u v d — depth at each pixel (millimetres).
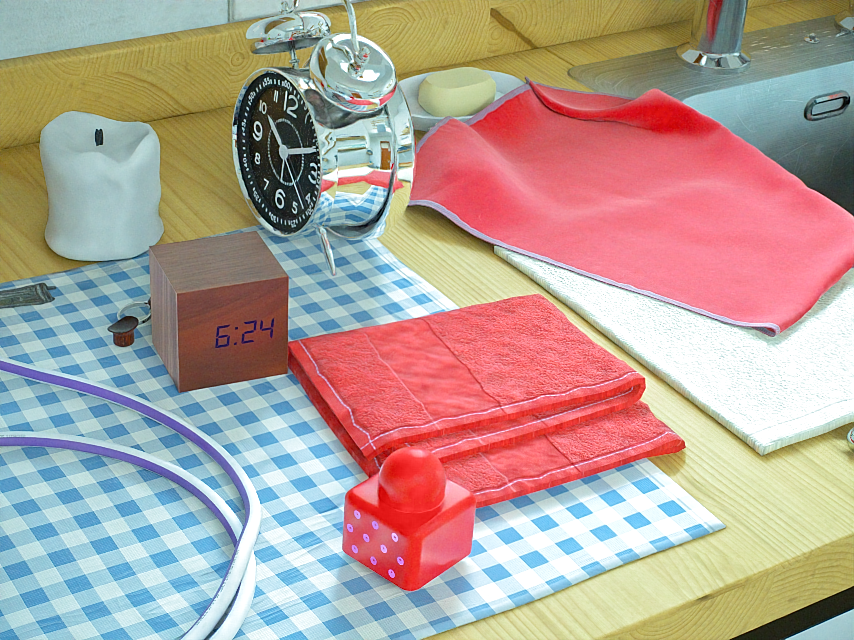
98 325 961
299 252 1050
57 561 779
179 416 887
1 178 1115
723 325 997
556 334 950
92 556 783
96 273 1011
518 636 754
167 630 742
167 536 799
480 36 1334
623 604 777
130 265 1022
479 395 892
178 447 862
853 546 839
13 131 1149
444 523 763
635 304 1012
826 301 1029
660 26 1438
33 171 1127
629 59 1362
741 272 1052
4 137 1147
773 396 932
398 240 1073
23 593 758
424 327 948
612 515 834
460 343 936
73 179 992
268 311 901
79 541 792
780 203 1136
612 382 907
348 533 780
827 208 1121
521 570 792
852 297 1031
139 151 1002
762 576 806
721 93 1322
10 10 1129
